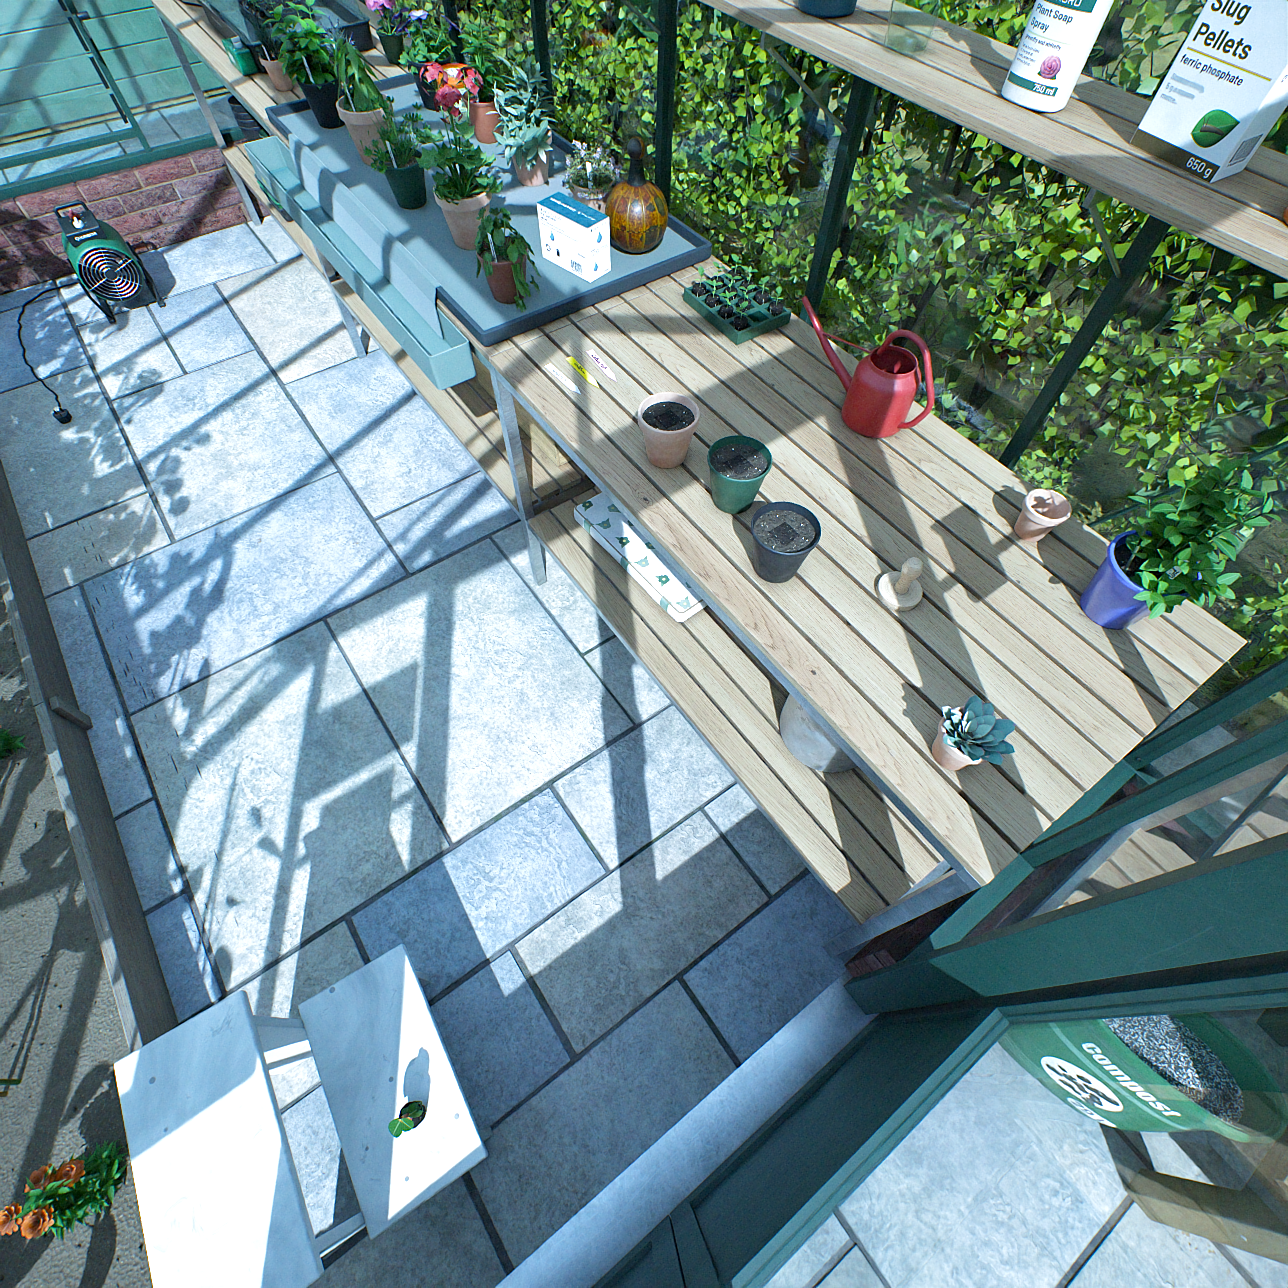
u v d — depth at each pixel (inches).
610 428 51.20
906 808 36.85
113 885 60.01
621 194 58.80
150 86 146.97
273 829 66.29
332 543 85.40
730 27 91.15
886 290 88.19
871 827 54.41
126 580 81.99
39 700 66.79
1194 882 22.33
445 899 63.04
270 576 82.55
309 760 70.10
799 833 54.09
